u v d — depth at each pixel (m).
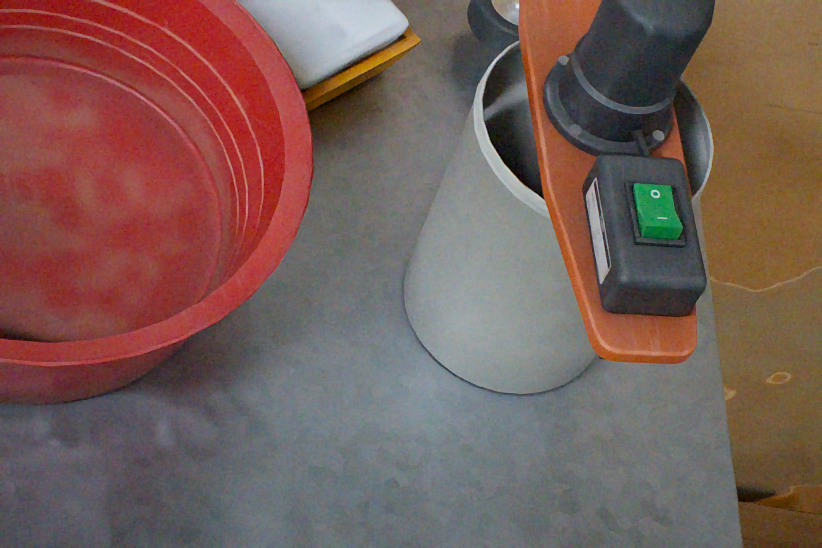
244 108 1.092
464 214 1.030
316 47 1.188
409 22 1.249
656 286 0.911
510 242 1.010
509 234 1.006
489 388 1.113
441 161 1.195
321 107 1.196
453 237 1.048
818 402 1.831
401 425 1.090
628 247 0.915
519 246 1.007
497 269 1.030
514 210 0.992
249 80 1.084
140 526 1.021
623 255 0.912
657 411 1.134
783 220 1.588
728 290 1.669
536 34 1.014
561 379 1.118
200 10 1.092
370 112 1.203
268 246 1.012
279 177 1.047
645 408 1.134
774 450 1.906
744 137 1.496
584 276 0.938
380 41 1.170
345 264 1.138
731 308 1.693
